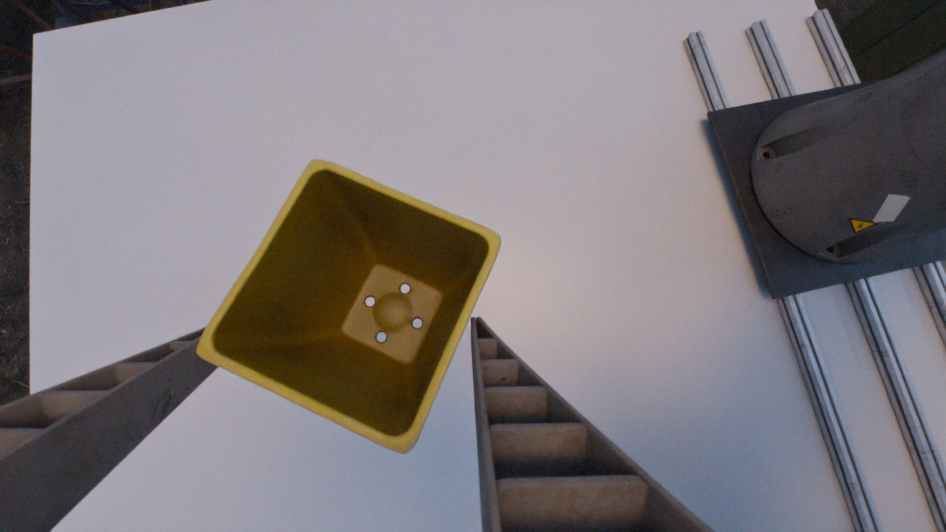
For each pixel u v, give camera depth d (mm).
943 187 349
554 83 567
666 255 519
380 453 469
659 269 515
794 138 475
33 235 518
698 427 478
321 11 588
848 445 456
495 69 571
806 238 476
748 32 581
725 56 578
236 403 479
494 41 580
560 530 69
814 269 490
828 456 472
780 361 494
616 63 574
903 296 511
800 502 462
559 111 558
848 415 481
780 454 472
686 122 557
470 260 176
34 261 511
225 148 544
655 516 66
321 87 563
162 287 506
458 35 581
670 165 544
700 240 523
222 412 477
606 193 535
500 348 126
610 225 526
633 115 558
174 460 466
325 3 590
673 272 515
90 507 455
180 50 573
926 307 508
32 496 77
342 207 178
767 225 501
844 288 512
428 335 211
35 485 77
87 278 507
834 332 501
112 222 522
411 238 185
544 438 83
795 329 487
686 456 471
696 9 594
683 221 528
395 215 163
